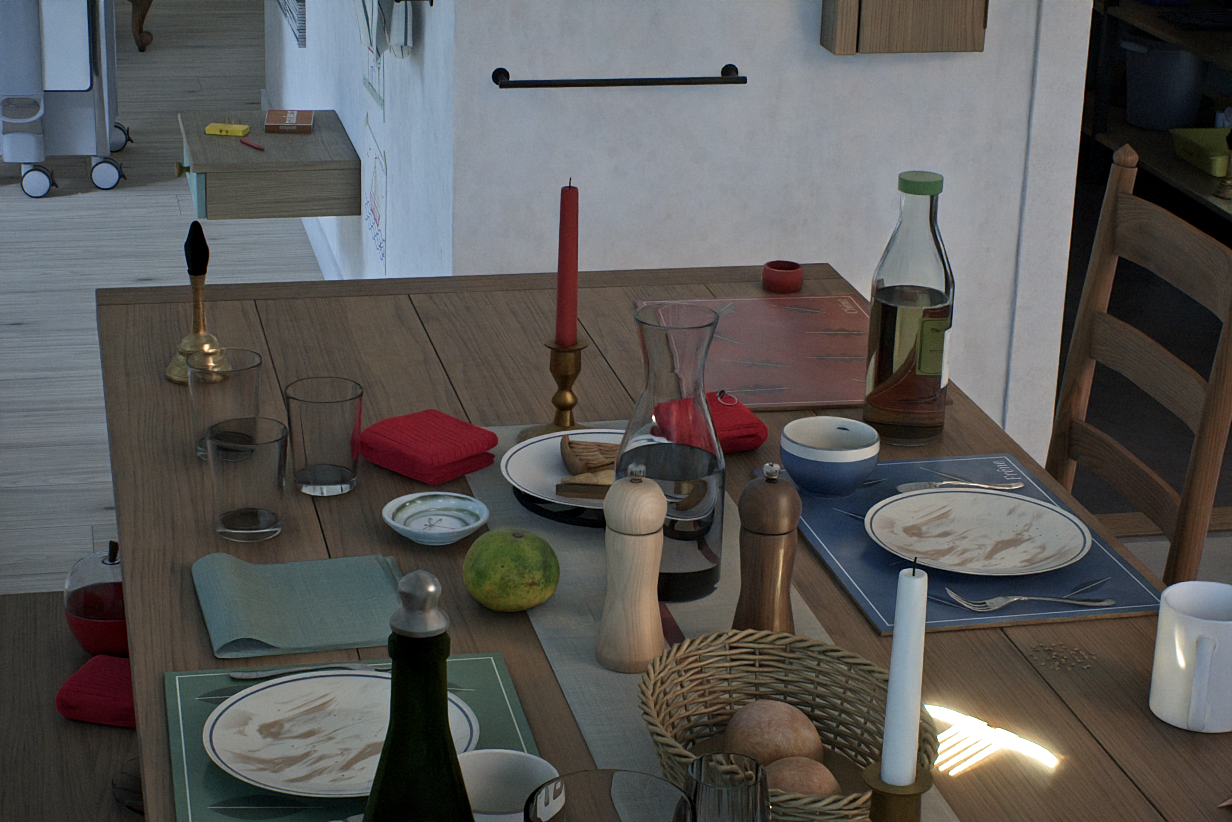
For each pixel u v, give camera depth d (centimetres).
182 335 279.2
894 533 227.5
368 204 481.6
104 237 582.2
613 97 382.5
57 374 491.3
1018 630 212.1
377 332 282.5
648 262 392.8
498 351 277.4
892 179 397.2
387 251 458.7
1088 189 651.0
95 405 475.4
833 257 399.5
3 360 498.2
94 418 468.7
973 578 220.9
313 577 216.9
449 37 377.6
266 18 682.2
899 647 151.1
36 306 531.6
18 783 242.4
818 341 282.6
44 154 610.9
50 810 237.7
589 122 383.0
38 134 608.4
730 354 277.3
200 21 822.8
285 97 639.0
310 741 186.9
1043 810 182.7
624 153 385.9
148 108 704.8
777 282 300.6
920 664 151.6
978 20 383.2
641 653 201.1
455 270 386.3
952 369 410.9
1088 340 296.7
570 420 249.4
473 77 376.6
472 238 385.1
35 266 558.8
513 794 176.3
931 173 248.3
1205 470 267.8
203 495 234.9
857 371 273.2
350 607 211.3
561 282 244.5
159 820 177.3
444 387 265.7
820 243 398.2
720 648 206.7
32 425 464.2
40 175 610.2
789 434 240.7
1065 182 402.7
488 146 380.8
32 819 236.0
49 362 497.9
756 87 387.0
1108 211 292.4
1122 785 186.7
